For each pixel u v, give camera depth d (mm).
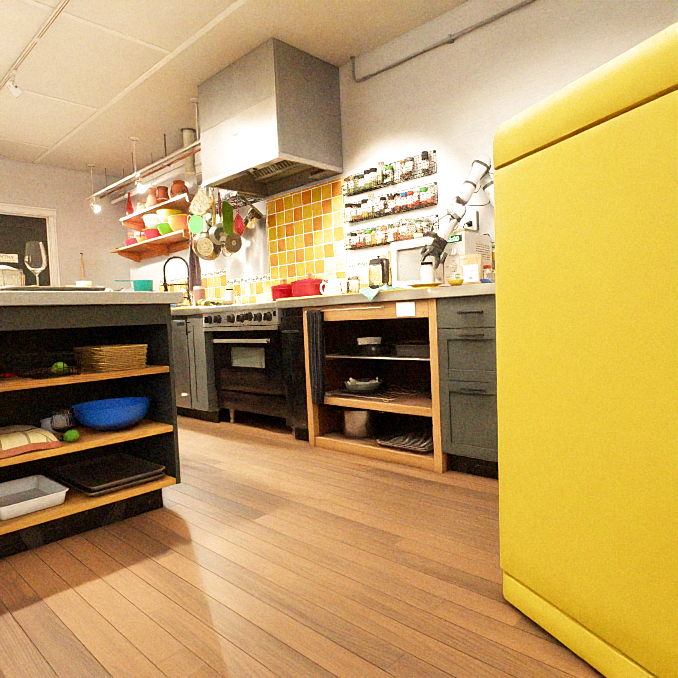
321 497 2270
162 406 2281
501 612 1348
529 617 1297
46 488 2107
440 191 3204
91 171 5676
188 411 4338
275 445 3245
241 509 2169
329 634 1288
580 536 1129
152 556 1766
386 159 3479
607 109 1022
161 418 2295
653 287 943
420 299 2549
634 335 984
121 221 6221
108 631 1343
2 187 5323
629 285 990
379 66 3472
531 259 1241
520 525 1315
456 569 1583
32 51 3327
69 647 1283
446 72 3124
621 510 1027
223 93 3681
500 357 1365
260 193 4301
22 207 5442
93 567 1705
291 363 3259
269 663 1189
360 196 3659
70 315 1923
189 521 2064
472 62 3003
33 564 1747
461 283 2442
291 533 1904
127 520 2104
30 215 5510
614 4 2475
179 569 1664
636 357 982
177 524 2038
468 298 2364
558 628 1203
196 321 4020
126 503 2123
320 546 1785
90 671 1190
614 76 1004
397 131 3402
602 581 1077
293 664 1182
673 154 898
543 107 1190
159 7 2926
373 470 2630
